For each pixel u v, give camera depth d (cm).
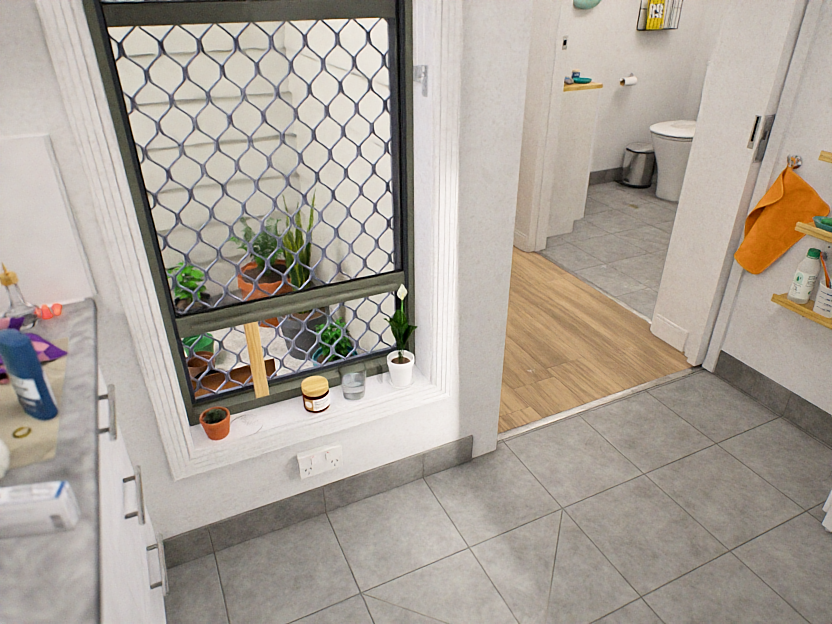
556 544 154.1
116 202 104.9
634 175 404.3
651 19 368.1
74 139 98.8
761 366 202.5
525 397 207.7
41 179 98.6
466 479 174.1
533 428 193.4
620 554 151.4
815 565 148.3
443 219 136.4
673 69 400.9
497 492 169.7
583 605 139.2
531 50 276.2
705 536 156.1
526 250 316.0
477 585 143.9
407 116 132.5
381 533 157.5
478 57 123.5
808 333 184.8
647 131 415.8
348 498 164.8
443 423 169.2
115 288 112.7
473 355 162.1
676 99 414.1
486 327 159.5
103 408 108.7
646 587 143.2
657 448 185.1
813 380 186.7
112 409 98.2
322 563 149.5
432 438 170.0
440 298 146.6
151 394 123.8
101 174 101.6
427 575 146.4
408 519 161.5
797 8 162.6
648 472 176.2
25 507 61.6
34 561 60.8
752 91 184.1
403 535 156.9
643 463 179.4
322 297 143.9
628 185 409.4
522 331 246.0
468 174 135.3
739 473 175.7
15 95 92.8
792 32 165.9
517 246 321.3
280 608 139.0
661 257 309.3
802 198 176.3
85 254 107.5
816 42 164.4
